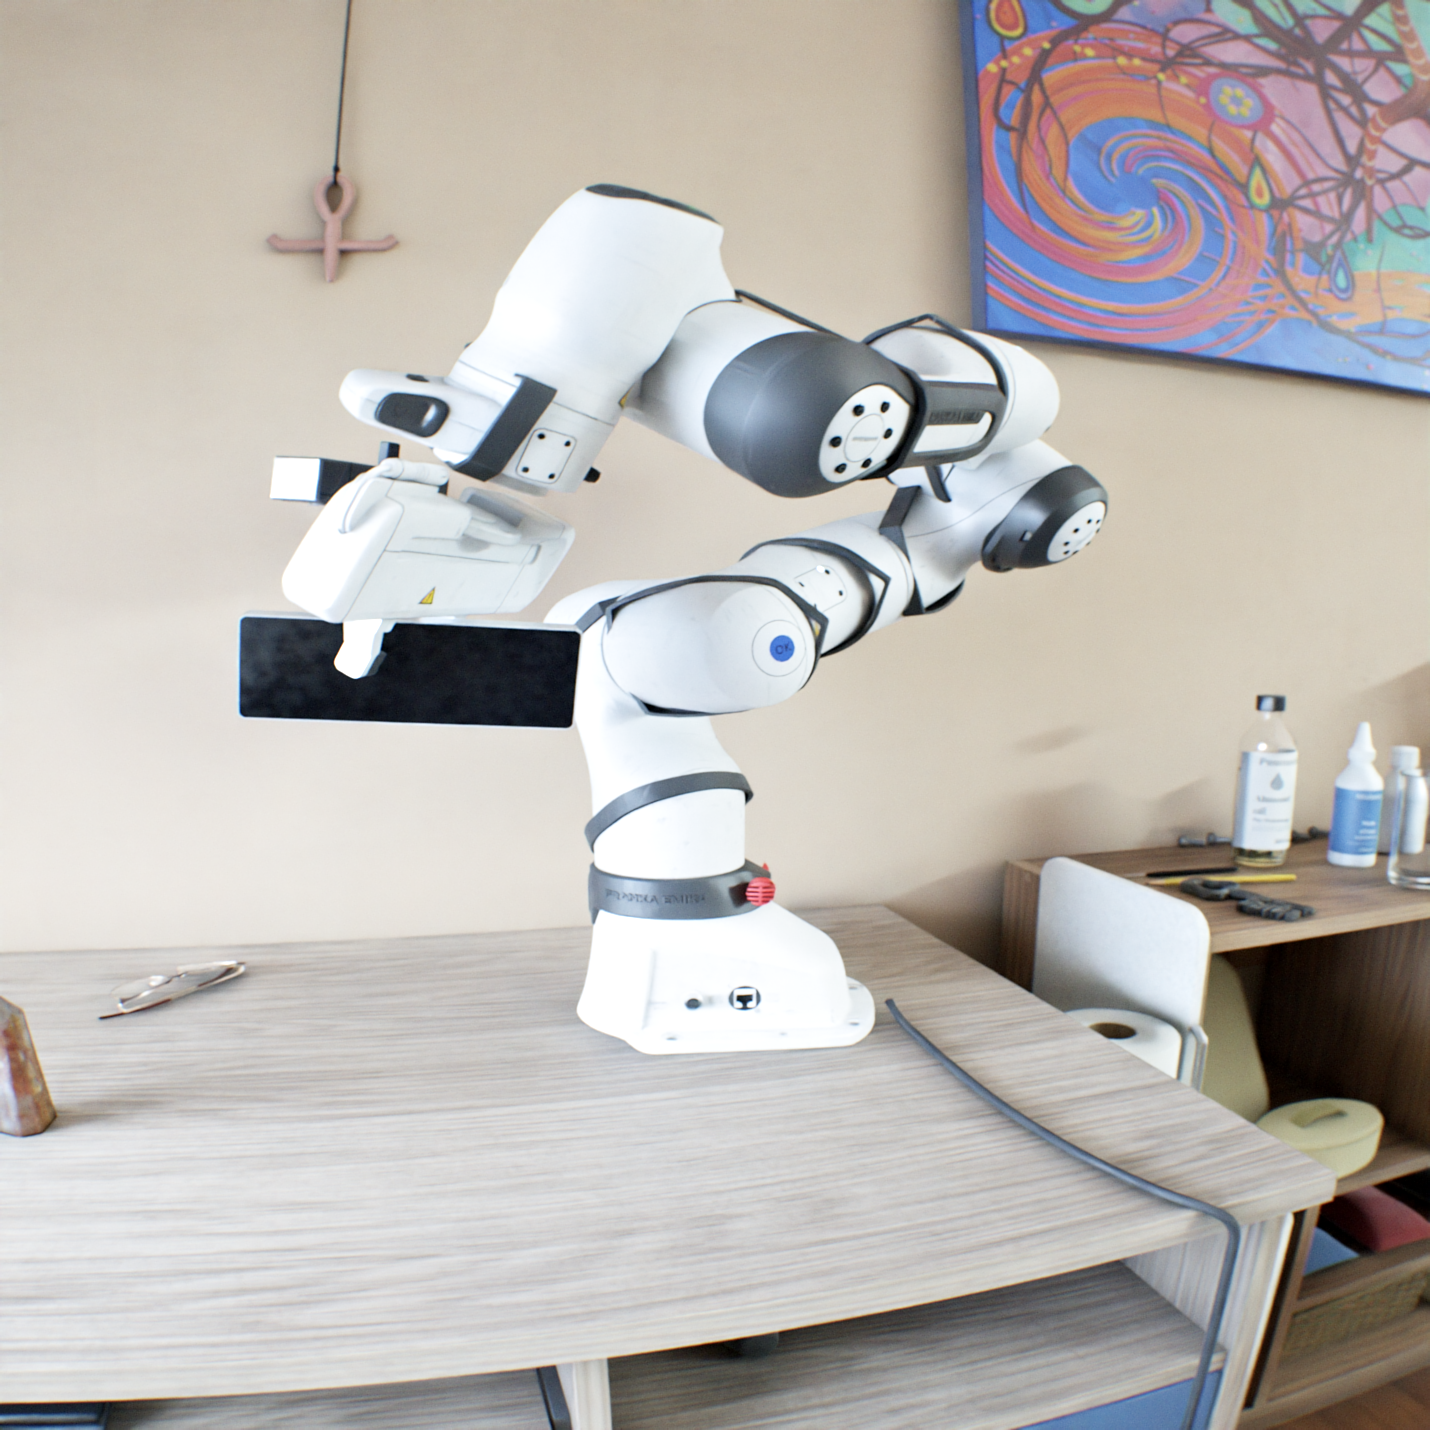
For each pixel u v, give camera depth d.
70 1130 0.613
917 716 1.189
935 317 0.730
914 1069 0.744
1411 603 1.367
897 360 0.718
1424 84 1.240
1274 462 1.276
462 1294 0.474
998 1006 0.864
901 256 1.116
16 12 0.845
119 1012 0.818
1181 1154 0.602
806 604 0.753
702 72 1.033
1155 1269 0.677
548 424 0.527
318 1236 0.518
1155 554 1.244
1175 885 1.098
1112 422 1.208
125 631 0.966
